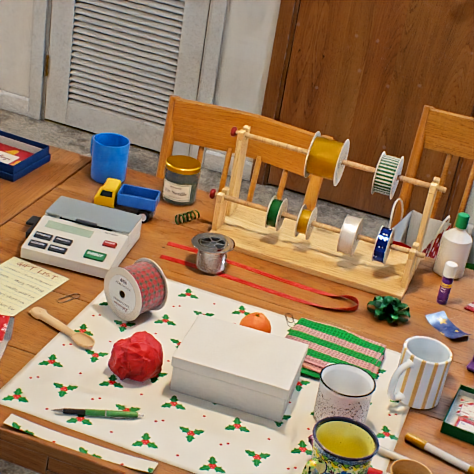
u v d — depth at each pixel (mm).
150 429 1669
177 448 1638
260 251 2214
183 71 4322
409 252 2133
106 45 4398
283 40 4114
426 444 1724
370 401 1733
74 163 2489
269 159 2474
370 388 1739
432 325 2079
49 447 1604
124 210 2278
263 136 2460
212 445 1658
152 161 4431
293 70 4161
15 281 1993
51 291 1982
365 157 4200
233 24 4172
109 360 1783
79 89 4536
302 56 4127
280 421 1732
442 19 3895
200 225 2308
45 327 1875
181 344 1767
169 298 2021
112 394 1734
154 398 1740
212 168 4439
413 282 2225
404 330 2049
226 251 2095
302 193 4373
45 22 4435
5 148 2478
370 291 2156
